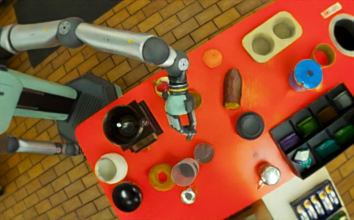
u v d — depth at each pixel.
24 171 2.032
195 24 1.881
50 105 1.462
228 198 0.889
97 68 1.988
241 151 0.899
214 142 0.919
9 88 0.876
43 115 1.435
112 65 1.967
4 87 0.846
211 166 0.912
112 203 0.964
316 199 1.011
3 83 0.834
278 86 0.897
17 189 2.033
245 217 0.943
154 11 1.951
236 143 0.905
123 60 1.954
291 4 0.915
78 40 0.714
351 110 0.787
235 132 0.909
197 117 0.939
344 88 0.833
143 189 0.947
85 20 2.054
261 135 0.891
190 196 0.850
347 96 0.815
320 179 1.058
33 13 2.183
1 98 0.851
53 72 2.065
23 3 2.230
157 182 0.911
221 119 0.923
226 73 0.892
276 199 1.086
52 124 2.017
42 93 1.344
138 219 0.939
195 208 0.906
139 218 0.939
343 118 0.790
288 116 0.880
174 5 1.927
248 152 0.894
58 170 1.967
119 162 0.885
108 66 1.972
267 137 0.887
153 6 1.957
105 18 2.024
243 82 0.921
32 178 2.009
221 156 0.909
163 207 0.927
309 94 0.873
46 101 1.411
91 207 1.885
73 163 1.947
